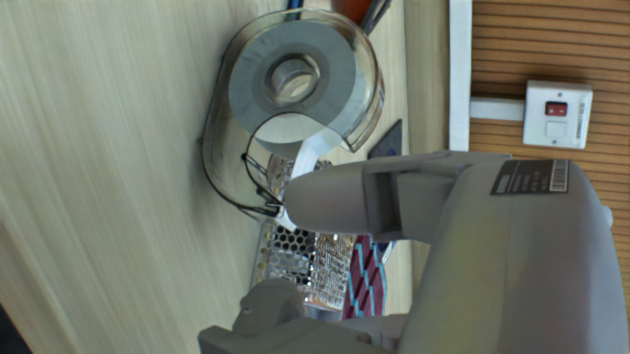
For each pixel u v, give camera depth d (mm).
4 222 145
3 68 137
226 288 286
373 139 580
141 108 205
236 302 299
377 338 186
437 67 711
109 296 192
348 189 178
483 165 132
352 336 117
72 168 170
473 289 86
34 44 148
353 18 472
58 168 163
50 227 161
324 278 336
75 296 174
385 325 188
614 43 660
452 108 718
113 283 195
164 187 225
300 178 188
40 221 157
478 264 90
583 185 108
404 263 843
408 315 93
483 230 97
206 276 265
